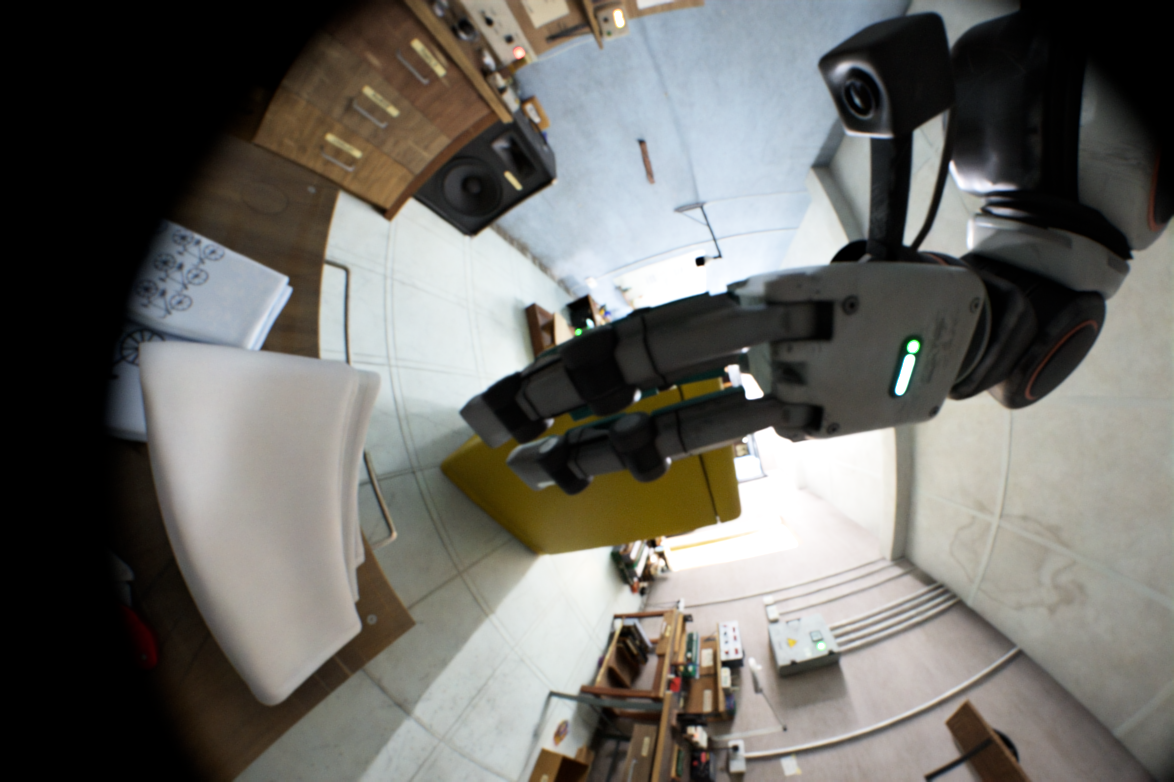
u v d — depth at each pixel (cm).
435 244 57.7
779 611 180.5
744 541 386.5
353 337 33.2
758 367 8.1
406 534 52.2
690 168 101.2
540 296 160.7
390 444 50.7
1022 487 61.9
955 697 56.3
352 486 8.1
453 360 80.7
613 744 95.0
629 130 63.1
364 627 8.8
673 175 106.0
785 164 97.3
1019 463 62.7
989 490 84.8
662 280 256.7
